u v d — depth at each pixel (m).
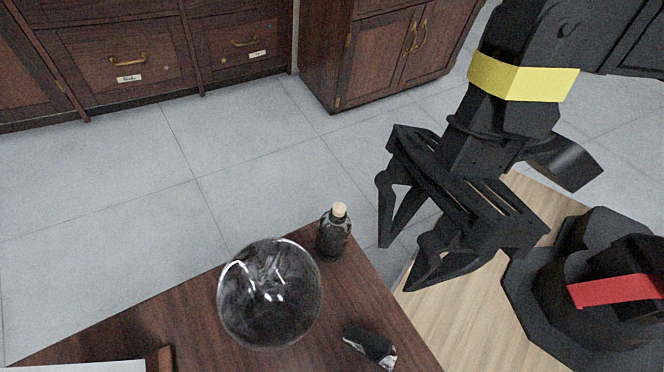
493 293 0.621
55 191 1.384
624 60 0.234
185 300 0.407
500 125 0.239
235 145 1.608
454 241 0.249
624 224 0.668
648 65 0.237
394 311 0.423
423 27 1.595
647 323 0.526
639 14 0.211
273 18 1.666
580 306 0.535
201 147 1.580
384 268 1.320
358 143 1.695
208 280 0.423
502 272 0.646
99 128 1.584
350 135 1.722
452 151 0.266
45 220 1.313
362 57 1.537
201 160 1.537
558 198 0.761
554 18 0.204
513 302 0.606
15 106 1.433
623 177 1.718
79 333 0.383
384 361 0.386
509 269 0.641
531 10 0.215
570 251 0.663
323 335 0.399
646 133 1.910
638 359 0.580
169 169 1.492
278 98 1.829
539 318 0.596
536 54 0.213
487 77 0.238
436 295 0.606
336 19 1.436
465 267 0.276
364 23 1.397
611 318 0.533
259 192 1.467
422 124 1.819
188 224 1.349
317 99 1.851
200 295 0.412
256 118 1.725
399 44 1.601
